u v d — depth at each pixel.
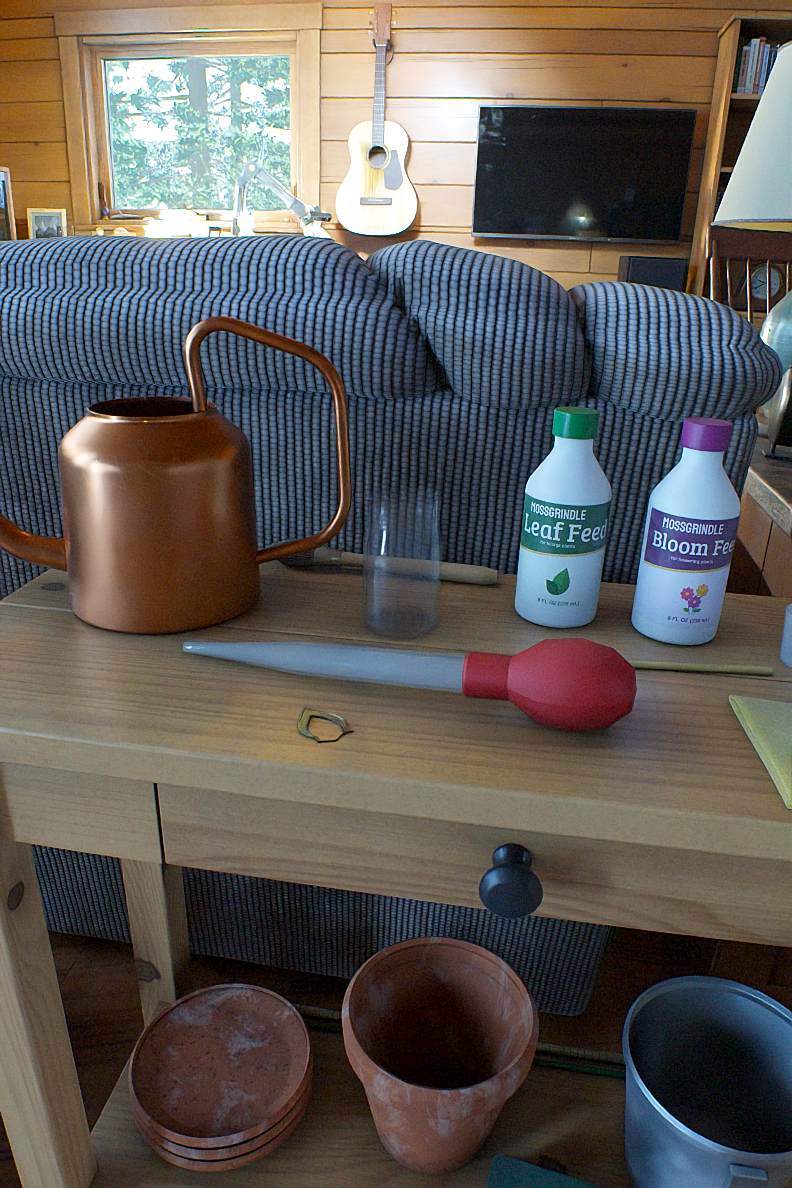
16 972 0.546
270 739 0.438
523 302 0.686
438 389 0.731
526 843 0.447
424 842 0.458
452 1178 0.697
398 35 3.623
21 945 0.550
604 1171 0.705
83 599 0.556
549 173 3.665
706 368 0.653
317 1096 0.766
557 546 0.557
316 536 0.595
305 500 0.776
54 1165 0.626
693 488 0.526
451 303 0.695
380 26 3.518
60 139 4.020
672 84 3.525
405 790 0.410
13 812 0.504
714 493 0.524
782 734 0.445
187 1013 0.796
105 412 0.584
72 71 3.872
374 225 3.789
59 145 4.032
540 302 0.689
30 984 0.564
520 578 0.588
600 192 3.661
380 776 0.411
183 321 0.703
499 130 3.631
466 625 0.583
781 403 1.009
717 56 3.459
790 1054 0.687
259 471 0.772
